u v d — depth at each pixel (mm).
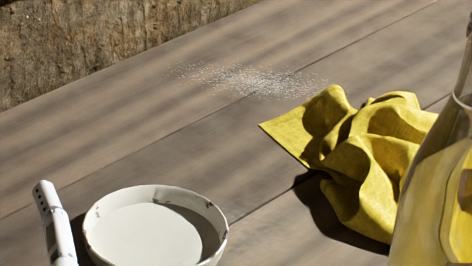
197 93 1292
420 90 1331
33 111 1238
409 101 1235
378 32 1444
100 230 1068
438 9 1510
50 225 756
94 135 1207
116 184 1138
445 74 1367
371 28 1452
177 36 1408
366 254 1073
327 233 1095
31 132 1204
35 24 1227
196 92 1294
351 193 1146
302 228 1099
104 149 1187
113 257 1038
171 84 1305
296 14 1470
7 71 1225
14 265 1025
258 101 1287
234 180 1157
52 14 1239
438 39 1440
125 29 1335
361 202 1084
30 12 1215
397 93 1225
